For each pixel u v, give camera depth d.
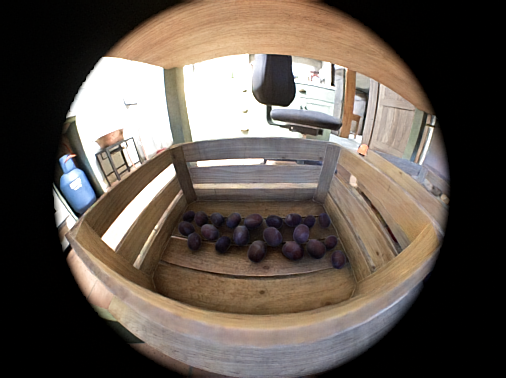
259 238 0.274
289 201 0.377
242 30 0.129
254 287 0.182
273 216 0.288
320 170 0.316
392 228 0.164
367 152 0.267
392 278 0.069
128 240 0.139
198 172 0.335
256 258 0.208
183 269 0.210
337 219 0.268
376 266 0.118
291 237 0.270
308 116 0.536
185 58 0.209
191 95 1.180
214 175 0.339
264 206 0.363
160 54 0.145
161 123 1.724
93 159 0.678
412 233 0.068
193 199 0.381
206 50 0.195
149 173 0.206
